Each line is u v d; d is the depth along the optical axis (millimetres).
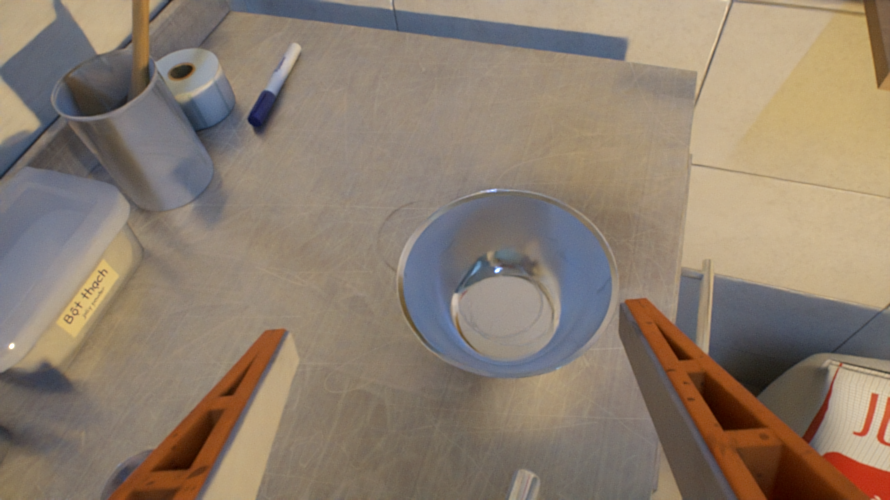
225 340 474
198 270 516
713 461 66
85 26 582
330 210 545
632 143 566
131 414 442
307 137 604
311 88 649
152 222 553
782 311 1022
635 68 629
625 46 690
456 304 472
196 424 82
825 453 820
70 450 429
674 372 81
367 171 570
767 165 769
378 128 604
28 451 431
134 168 508
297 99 640
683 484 75
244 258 520
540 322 459
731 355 1196
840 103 664
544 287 475
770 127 719
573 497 386
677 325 1165
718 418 80
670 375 81
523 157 565
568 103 605
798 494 65
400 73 653
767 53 642
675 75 618
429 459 407
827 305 970
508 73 639
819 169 748
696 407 74
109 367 467
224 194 567
